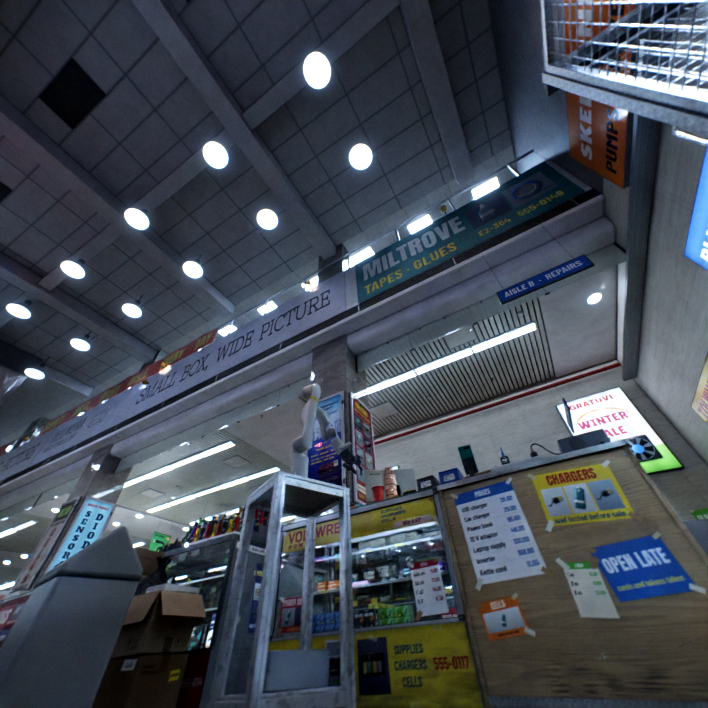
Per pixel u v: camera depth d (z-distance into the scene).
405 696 1.384
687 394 5.092
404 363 7.013
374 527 1.867
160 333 11.478
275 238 9.150
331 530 1.992
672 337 4.800
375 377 7.308
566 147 5.409
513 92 6.539
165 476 10.434
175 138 7.366
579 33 3.988
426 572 1.604
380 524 1.860
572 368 7.298
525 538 1.487
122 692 1.715
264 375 7.476
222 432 8.690
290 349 6.943
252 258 9.551
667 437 5.918
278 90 6.601
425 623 1.486
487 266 5.716
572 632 1.258
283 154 7.666
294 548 2.049
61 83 6.688
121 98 6.866
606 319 6.269
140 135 7.312
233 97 6.889
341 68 6.631
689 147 3.258
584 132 4.628
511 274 5.515
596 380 7.054
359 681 1.491
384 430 8.954
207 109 7.017
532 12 4.900
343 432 5.153
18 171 7.776
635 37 1.392
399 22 6.225
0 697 1.374
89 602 1.658
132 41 6.300
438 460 7.821
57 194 8.133
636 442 6.039
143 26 6.169
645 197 3.955
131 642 1.856
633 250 4.458
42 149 7.119
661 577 1.229
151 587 2.062
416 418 8.590
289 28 6.219
